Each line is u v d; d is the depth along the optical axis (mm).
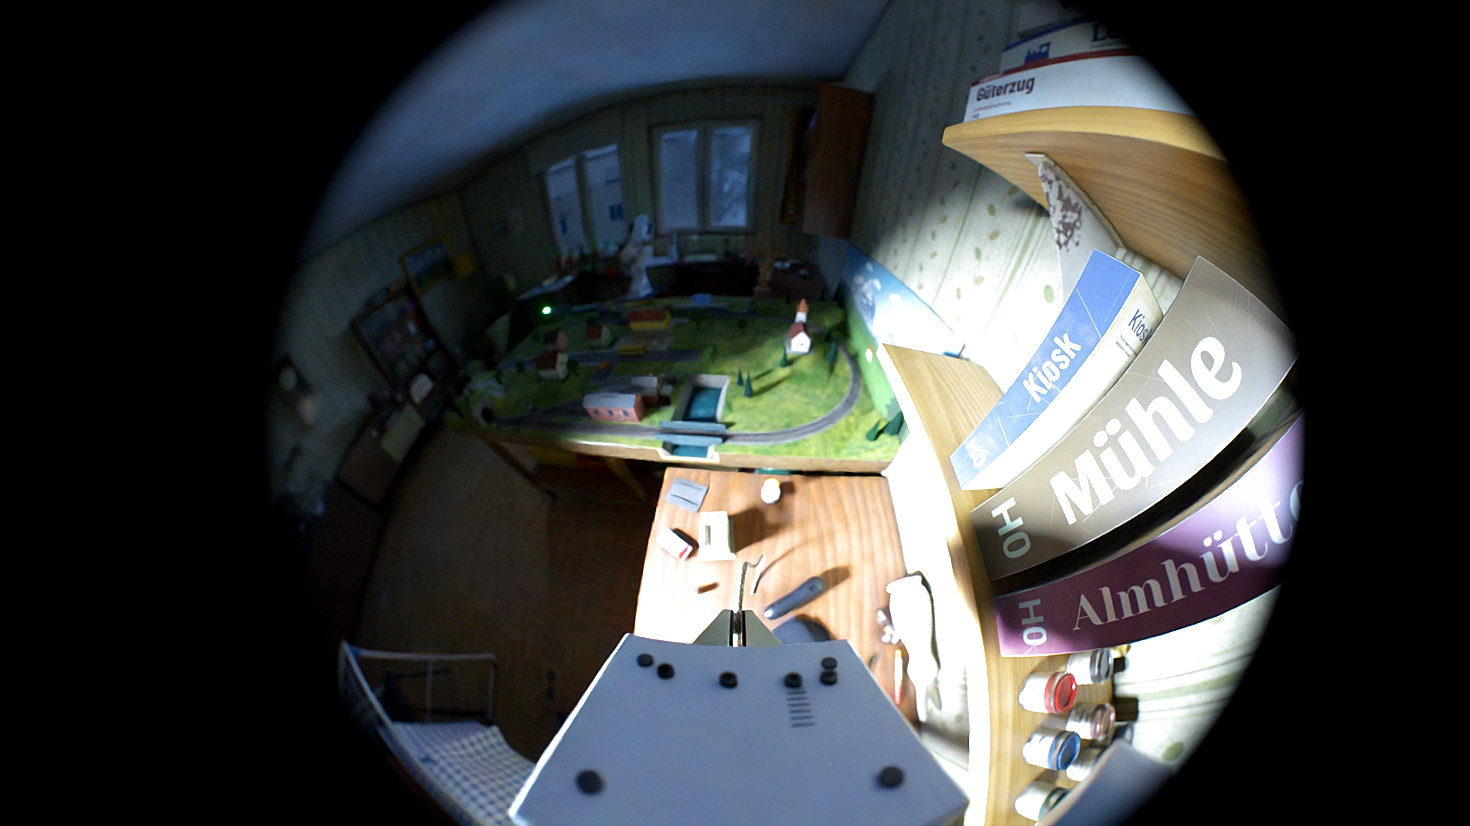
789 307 1188
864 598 457
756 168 1569
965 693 211
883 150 520
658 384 689
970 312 346
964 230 311
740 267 1944
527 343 903
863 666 64
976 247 295
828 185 808
